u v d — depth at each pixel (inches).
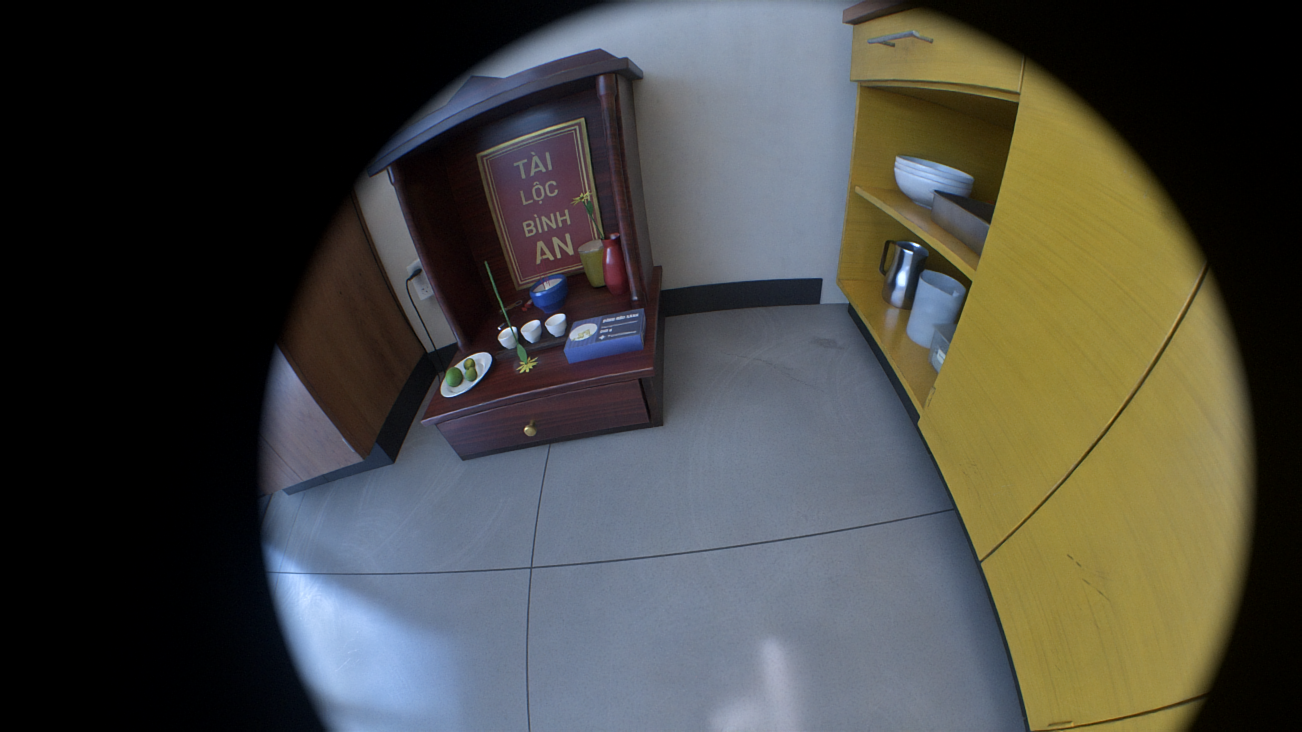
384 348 26.28
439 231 20.64
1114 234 7.06
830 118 24.02
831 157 27.65
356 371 22.13
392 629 19.36
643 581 23.59
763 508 26.78
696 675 20.31
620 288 31.05
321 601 18.91
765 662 20.84
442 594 21.78
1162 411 7.29
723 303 40.55
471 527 25.24
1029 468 15.06
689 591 23.32
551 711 18.23
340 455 22.23
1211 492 5.47
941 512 26.57
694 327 39.33
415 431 31.60
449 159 17.84
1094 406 10.54
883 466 28.92
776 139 25.75
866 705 19.18
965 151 24.26
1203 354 5.09
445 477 28.01
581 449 29.72
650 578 23.73
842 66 19.13
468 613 21.24
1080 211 8.09
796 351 36.84
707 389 33.56
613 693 19.35
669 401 32.72
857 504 26.99
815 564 24.43
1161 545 7.64
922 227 21.24
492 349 27.94
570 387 24.89
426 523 25.17
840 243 36.14
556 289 28.77
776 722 18.76
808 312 41.28
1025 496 15.53
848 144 26.43
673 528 25.82
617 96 15.12
